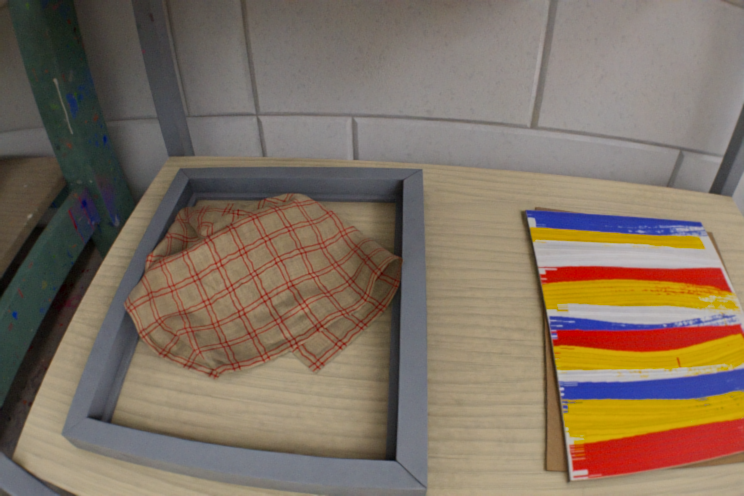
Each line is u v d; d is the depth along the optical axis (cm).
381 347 42.1
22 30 45.0
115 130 69.9
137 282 43.4
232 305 44.4
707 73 53.2
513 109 62.5
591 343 41.1
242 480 31.5
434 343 42.4
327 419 37.1
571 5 51.0
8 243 51.8
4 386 44.4
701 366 38.2
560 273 47.3
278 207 50.0
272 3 54.9
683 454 32.2
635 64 54.9
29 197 59.0
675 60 53.2
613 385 37.8
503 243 51.3
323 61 60.4
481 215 54.5
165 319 43.0
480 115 63.8
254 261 46.3
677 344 40.3
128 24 56.8
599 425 35.2
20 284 49.1
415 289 43.2
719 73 52.7
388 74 61.0
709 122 58.4
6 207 57.5
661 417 35.0
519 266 48.9
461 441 35.6
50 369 38.6
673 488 30.6
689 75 54.2
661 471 32.0
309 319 43.5
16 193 59.9
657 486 31.0
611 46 53.8
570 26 53.0
